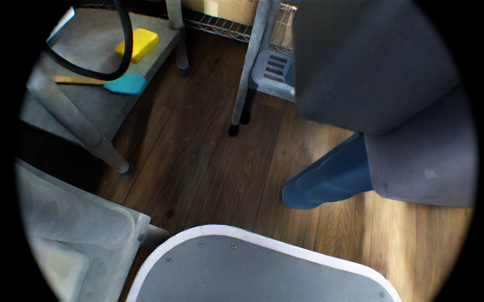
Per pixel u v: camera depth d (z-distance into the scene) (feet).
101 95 1.430
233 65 2.579
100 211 0.606
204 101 2.298
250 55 1.417
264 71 1.367
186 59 2.182
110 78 0.701
